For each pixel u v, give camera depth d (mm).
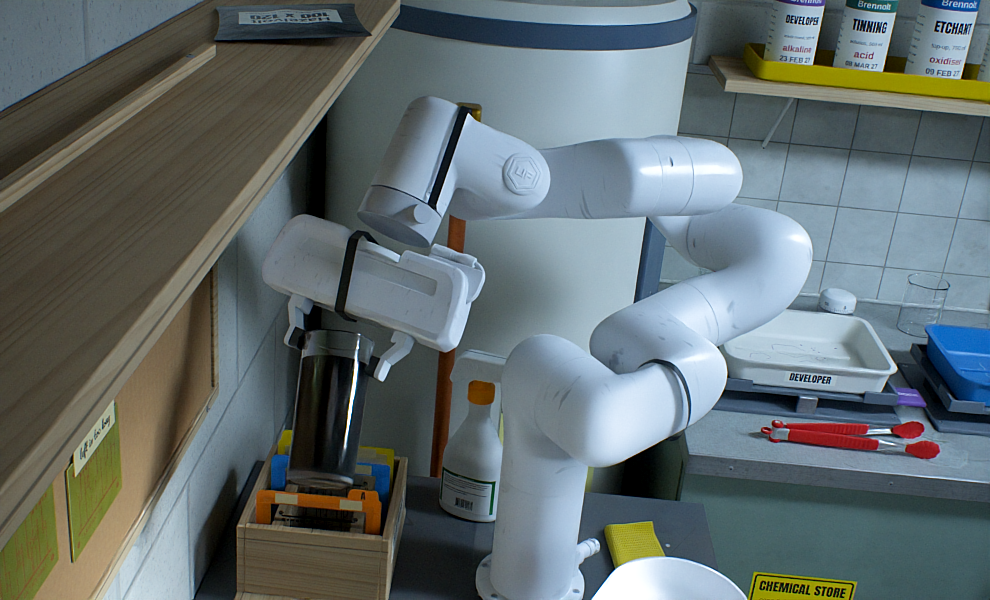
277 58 853
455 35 1392
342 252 1050
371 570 1214
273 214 1462
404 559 1331
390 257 1028
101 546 886
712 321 1237
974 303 2093
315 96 757
